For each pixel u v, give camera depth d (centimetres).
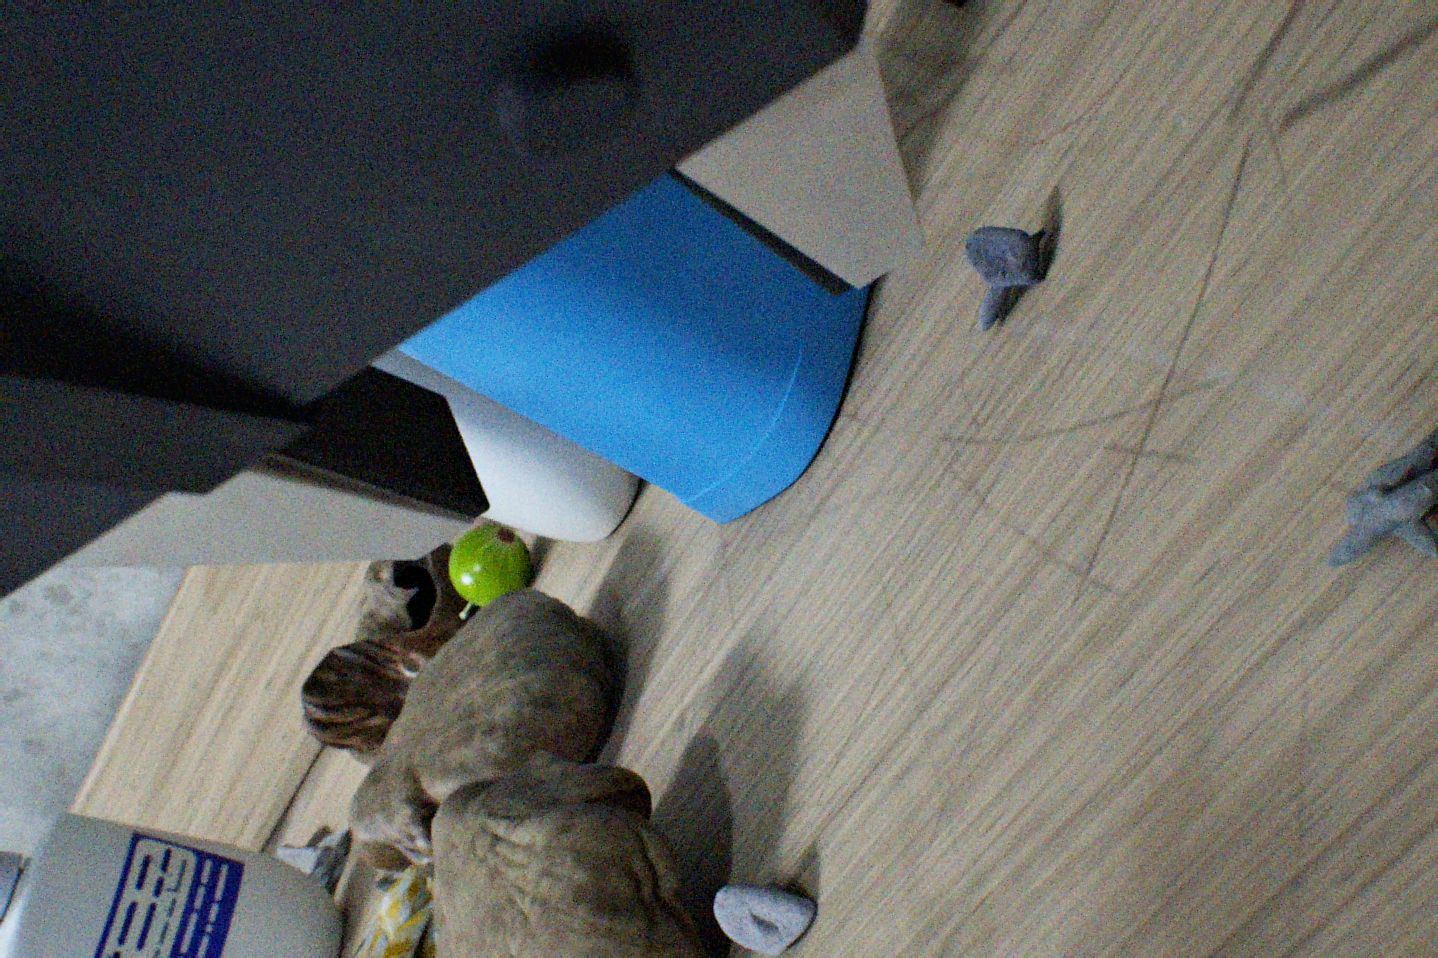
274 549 16.9
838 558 38.4
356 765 72.3
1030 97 37.8
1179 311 29.9
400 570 63.2
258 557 16.9
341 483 16.5
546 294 40.0
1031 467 32.4
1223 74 31.3
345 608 74.3
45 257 8.8
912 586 34.9
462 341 40.8
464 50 8.7
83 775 82.9
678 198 41.0
